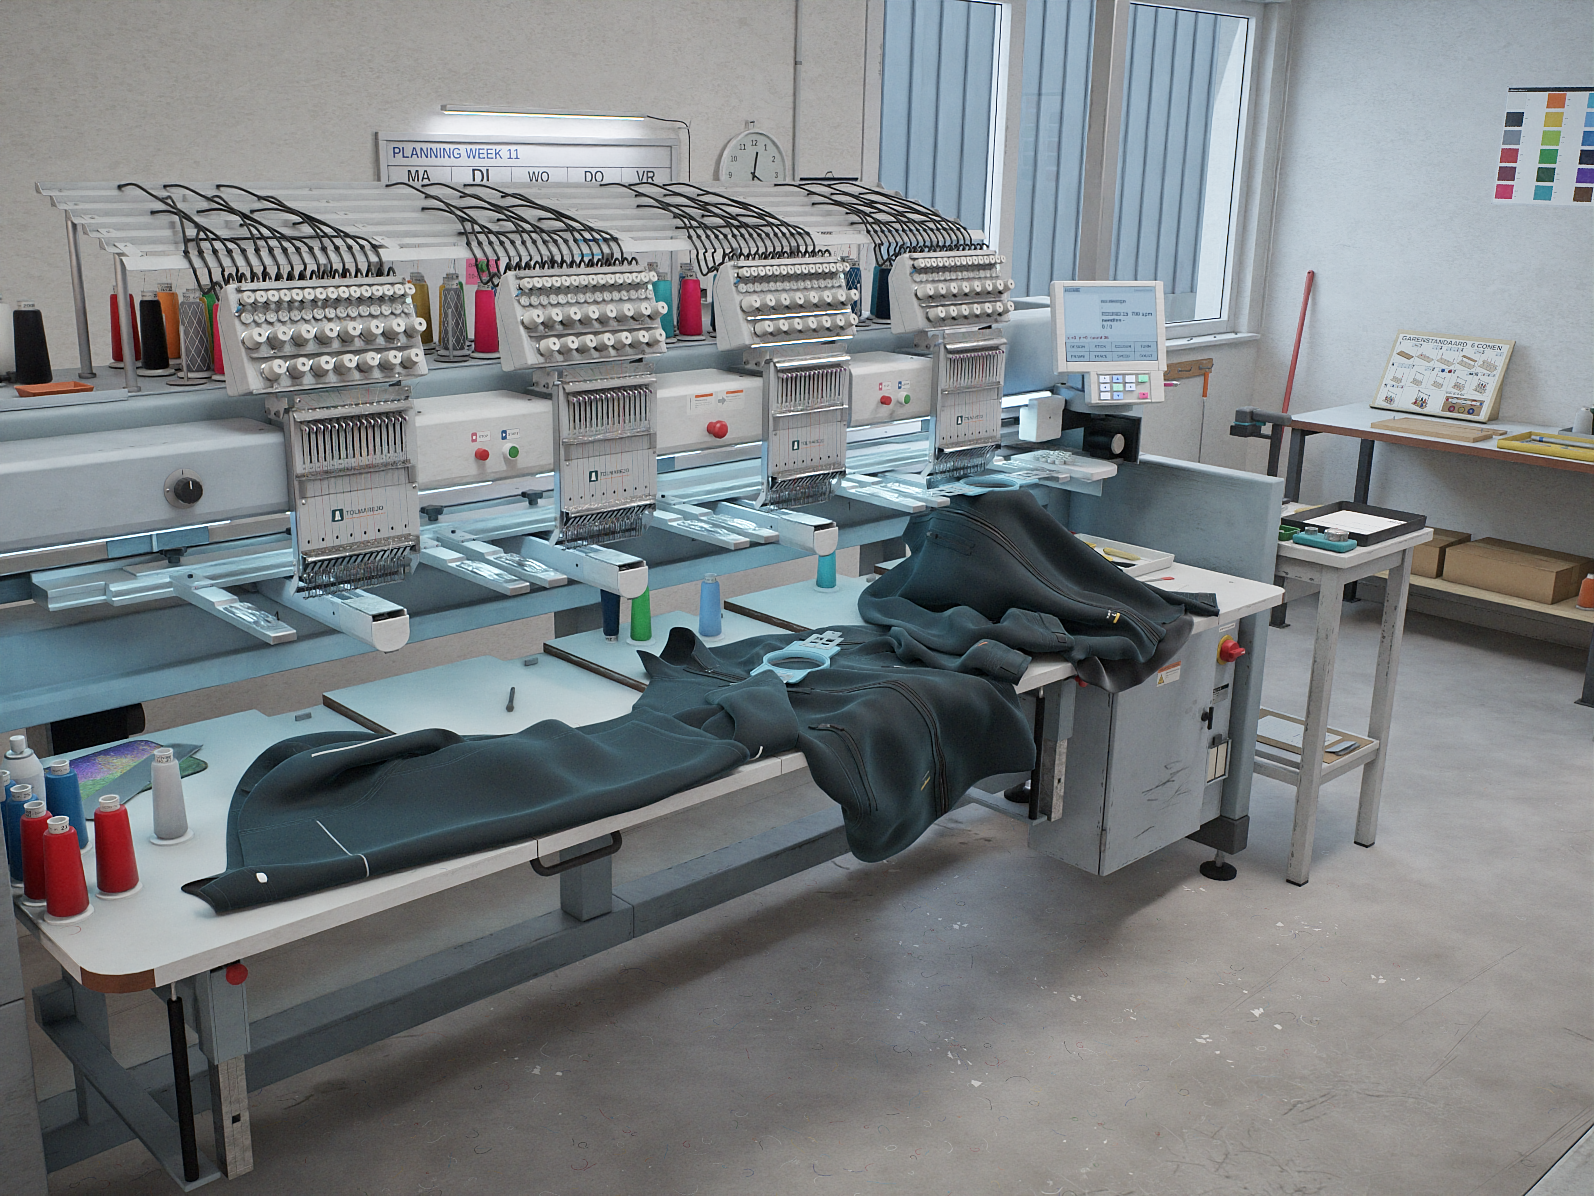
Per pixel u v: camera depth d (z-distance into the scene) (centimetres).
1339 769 390.7
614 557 265.2
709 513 286.9
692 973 341.7
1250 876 393.3
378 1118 289.0
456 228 257.1
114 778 229.6
